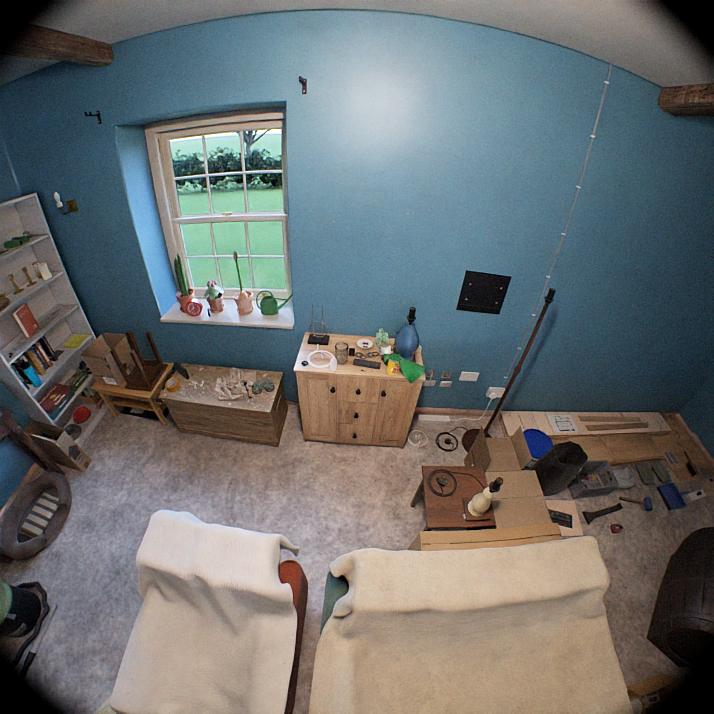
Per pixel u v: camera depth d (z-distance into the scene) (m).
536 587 0.853
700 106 0.778
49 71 0.982
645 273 1.627
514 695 0.774
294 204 1.587
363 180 1.489
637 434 2.296
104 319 2.150
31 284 1.567
